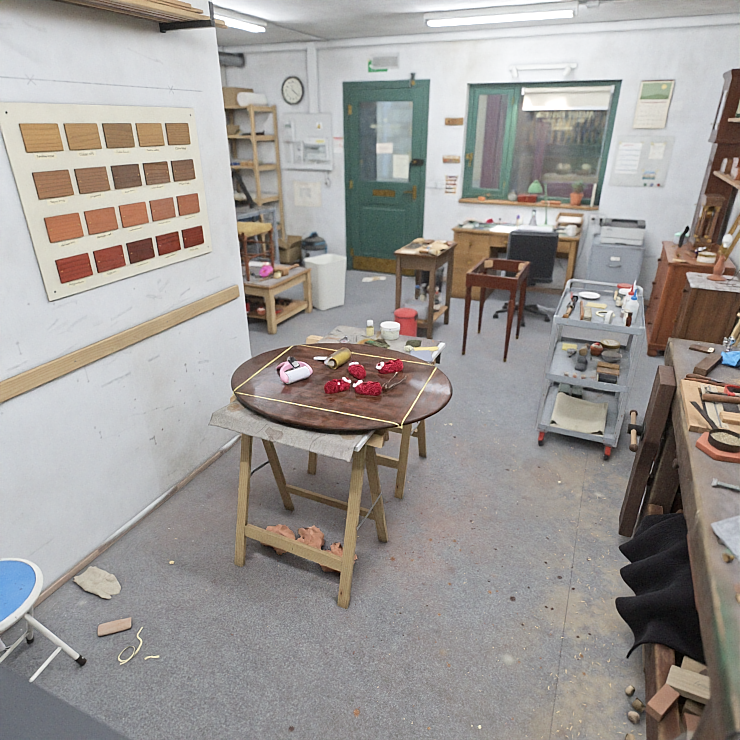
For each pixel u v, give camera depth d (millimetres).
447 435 3272
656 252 5364
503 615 2079
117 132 2061
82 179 1962
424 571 2283
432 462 3013
